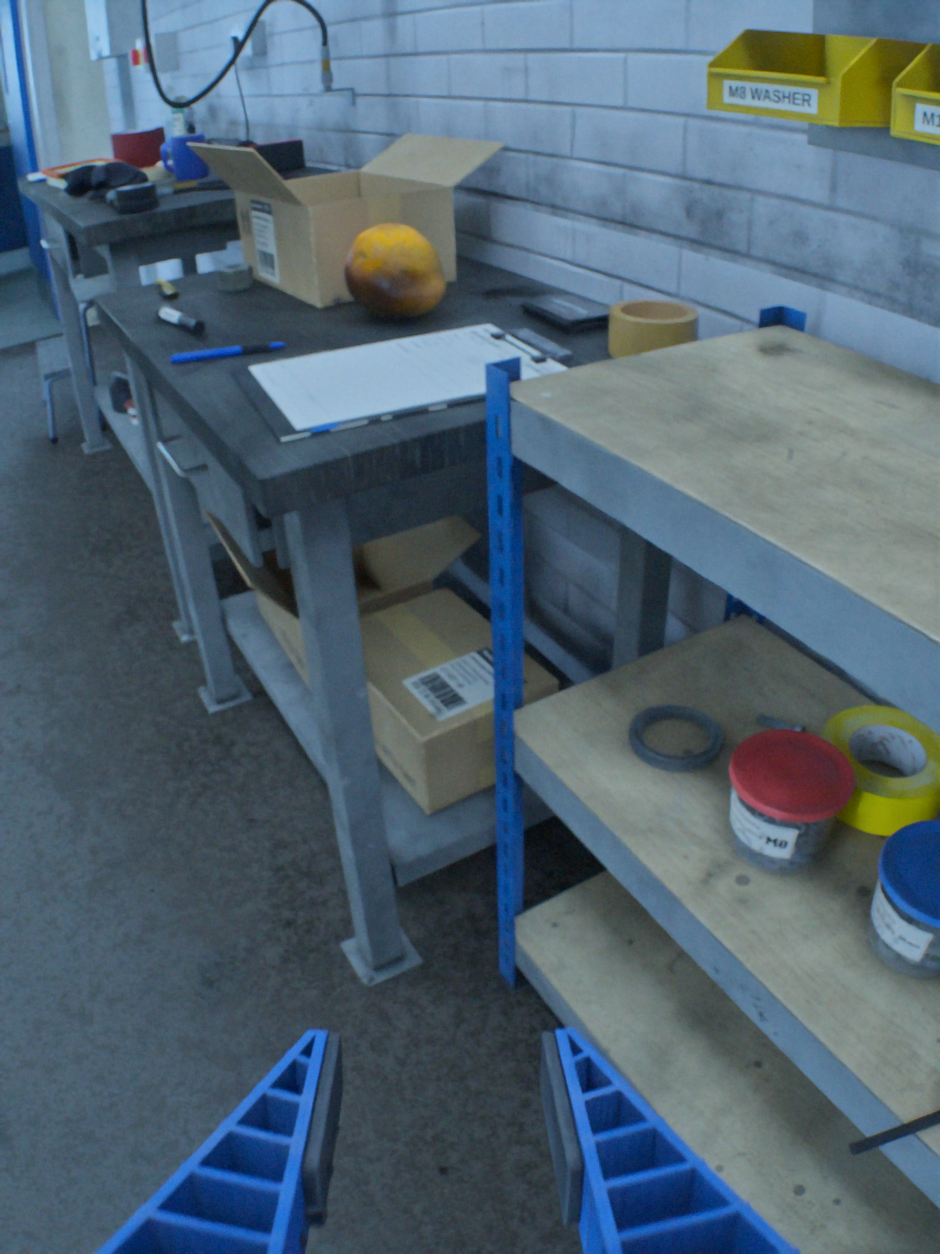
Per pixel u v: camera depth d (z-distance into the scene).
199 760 1.659
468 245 1.509
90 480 2.722
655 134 1.046
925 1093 0.594
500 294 1.249
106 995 1.230
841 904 0.758
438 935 1.322
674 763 0.924
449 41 1.350
